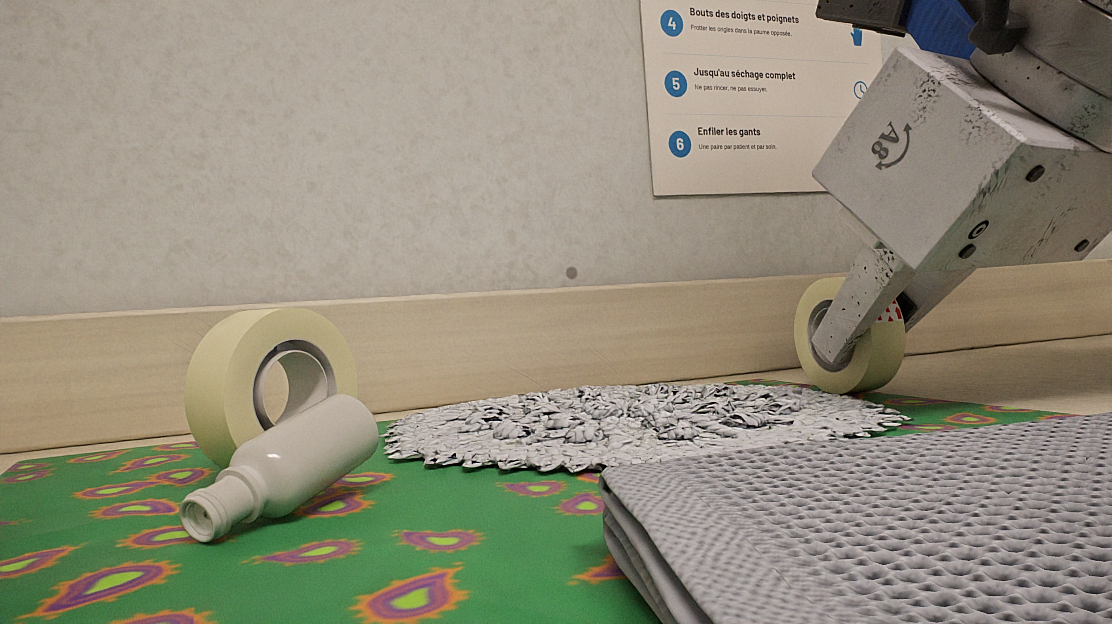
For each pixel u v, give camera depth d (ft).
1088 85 0.878
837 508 0.443
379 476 0.864
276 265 1.368
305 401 0.920
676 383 1.575
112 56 1.274
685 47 1.668
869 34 1.857
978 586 0.329
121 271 1.279
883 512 0.430
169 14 1.305
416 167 1.461
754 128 1.735
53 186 1.243
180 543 0.649
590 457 0.839
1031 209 0.958
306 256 1.387
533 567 0.547
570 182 1.578
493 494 0.756
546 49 1.558
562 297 1.507
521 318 1.476
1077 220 1.056
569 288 1.516
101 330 1.216
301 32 1.383
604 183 1.606
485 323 1.449
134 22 1.285
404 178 1.452
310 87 1.389
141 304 1.290
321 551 0.610
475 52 1.503
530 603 0.483
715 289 1.637
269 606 0.502
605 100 1.607
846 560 0.368
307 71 1.387
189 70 1.316
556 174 1.566
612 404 1.148
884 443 0.563
